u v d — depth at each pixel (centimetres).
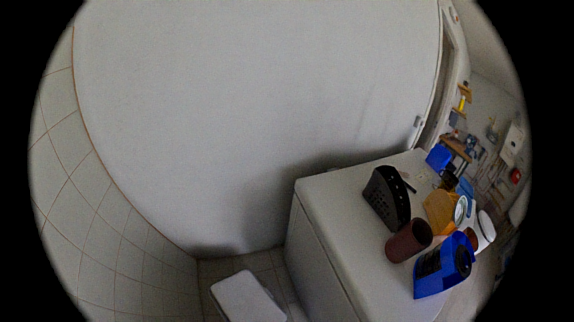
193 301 48.7
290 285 74.8
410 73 40.3
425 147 119.2
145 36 13.8
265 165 47.3
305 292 49.7
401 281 15.8
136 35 12.2
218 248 77.5
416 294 11.0
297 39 26.6
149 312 15.5
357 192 39.0
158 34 15.3
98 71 10.4
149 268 32.3
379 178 30.7
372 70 36.3
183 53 21.0
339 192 39.2
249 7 18.9
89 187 15.7
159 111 26.3
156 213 44.7
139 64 17.2
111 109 18.6
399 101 48.6
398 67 37.3
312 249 37.0
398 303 11.8
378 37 28.6
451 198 20.6
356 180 43.3
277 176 52.1
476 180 96.8
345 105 42.3
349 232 28.7
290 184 57.1
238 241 77.0
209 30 19.9
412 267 17.5
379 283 17.2
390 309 11.4
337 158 56.7
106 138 21.3
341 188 40.5
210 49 22.8
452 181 31.2
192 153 36.4
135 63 16.5
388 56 33.7
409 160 54.6
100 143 20.6
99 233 14.9
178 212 48.2
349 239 27.2
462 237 10.0
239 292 48.1
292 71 31.7
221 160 41.0
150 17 11.2
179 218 50.5
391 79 40.2
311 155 51.0
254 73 29.5
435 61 38.1
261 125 38.4
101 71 11.1
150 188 37.3
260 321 36.2
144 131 27.1
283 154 46.9
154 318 15.1
